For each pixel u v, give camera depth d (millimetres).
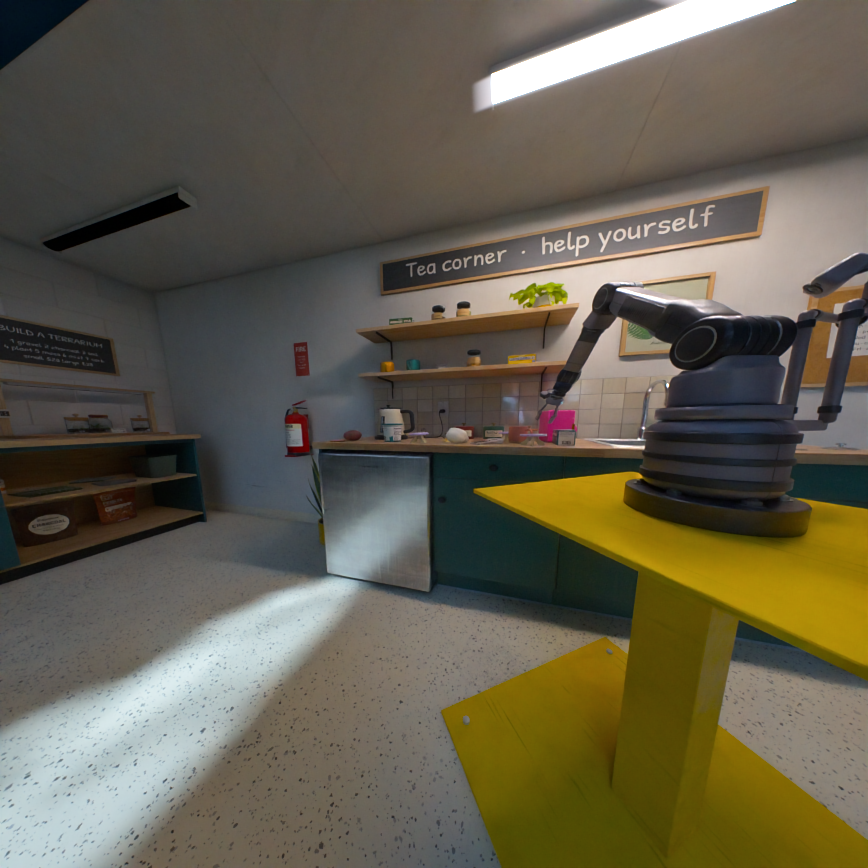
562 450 918
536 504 467
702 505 354
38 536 1502
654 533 344
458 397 1582
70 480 1789
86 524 1808
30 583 1289
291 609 1104
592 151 1056
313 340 1818
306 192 1240
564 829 499
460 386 1568
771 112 924
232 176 1158
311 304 1781
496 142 1021
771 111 921
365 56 780
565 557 1009
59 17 703
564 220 1309
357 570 1256
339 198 1274
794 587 231
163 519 1898
